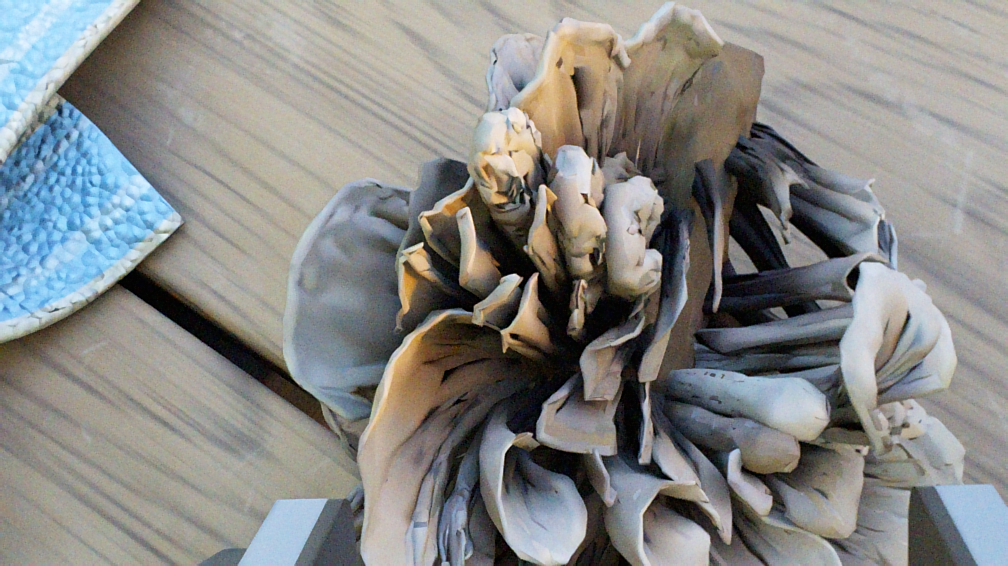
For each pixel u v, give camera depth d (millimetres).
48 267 294
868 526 216
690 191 217
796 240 265
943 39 268
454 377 194
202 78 304
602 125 201
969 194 260
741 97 222
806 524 200
